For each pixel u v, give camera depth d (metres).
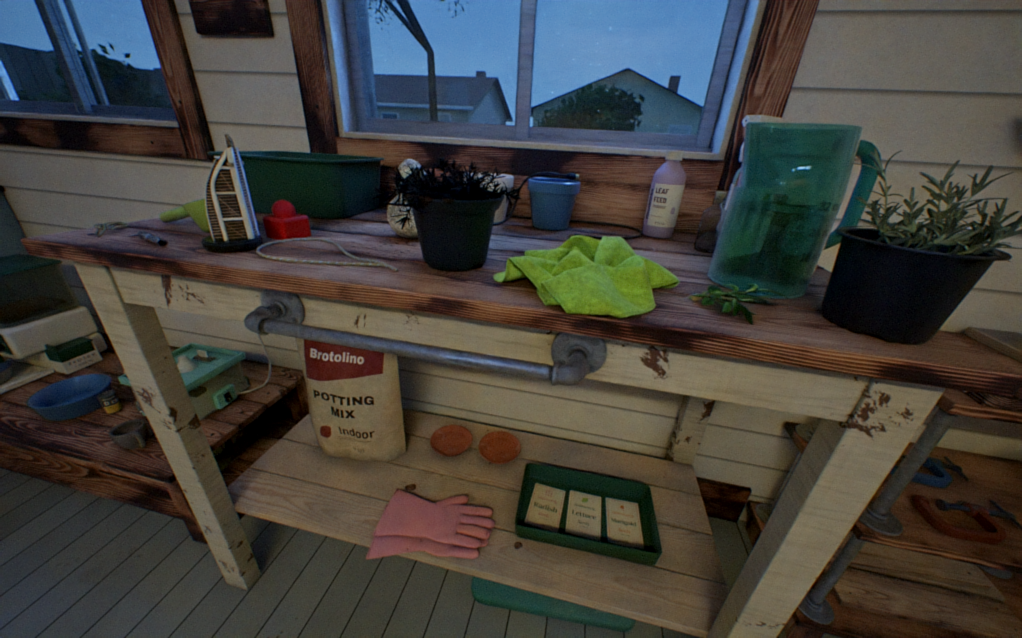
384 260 0.501
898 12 0.612
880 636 0.778
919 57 0.628
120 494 1.014
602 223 0.821
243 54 0.868
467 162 0.841
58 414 0.966
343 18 0.839
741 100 0.693
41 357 1.148
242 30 0.830
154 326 0.607
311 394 0.881
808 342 0.344
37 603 0.833
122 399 1.074
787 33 0.637
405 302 0.410
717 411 0.986
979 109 0.638
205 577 0.899
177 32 0.865
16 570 0.891
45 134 1.061
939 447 0.884
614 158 0.774
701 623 0.654
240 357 1.094
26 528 0.983
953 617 0.804
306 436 1.005
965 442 0.879
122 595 0.856
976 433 0.865
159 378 0.625
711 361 0.399
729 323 0.373
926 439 0.612
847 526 0.442
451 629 0.830
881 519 0.685
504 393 1.115
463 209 0.421
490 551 0.750
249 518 1.041
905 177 0.698
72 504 1.050
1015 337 0.724
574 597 0.683
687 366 0.407
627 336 0.370
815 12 0.619
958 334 0.768
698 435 0.946
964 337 0.756
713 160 0.737
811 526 0.453
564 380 0.371
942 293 0.320
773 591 0.512
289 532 1.011
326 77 0.831
